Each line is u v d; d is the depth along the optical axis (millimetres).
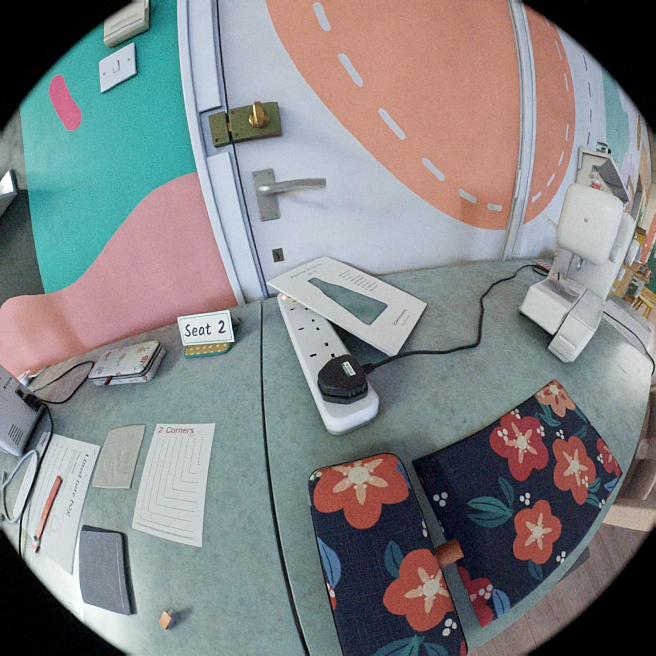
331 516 120
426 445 184
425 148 340
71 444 160
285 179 342
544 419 162
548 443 139
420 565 80
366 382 204
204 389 266
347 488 137
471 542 96
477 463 152
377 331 295
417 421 207
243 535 125
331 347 265
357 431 208
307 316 322
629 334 201
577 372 194
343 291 361
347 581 79
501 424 177
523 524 89
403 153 345
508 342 275
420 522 108
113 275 330
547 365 222
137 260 337
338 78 221
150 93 141
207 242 373
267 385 267
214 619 52
